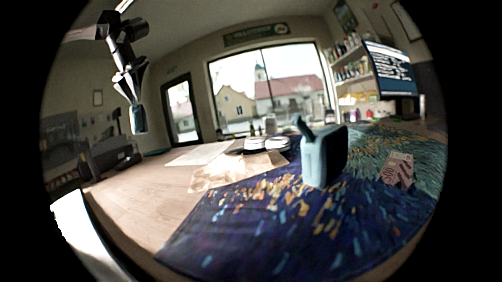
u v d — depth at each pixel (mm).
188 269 68
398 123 283
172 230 122
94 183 258
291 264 66
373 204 83
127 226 111
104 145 433
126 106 1787
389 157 141
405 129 205
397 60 253
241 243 101
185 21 1352
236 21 1680
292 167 248
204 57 2032
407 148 124
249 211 151
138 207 167
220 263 78
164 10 932
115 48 144
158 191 231
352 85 1465
